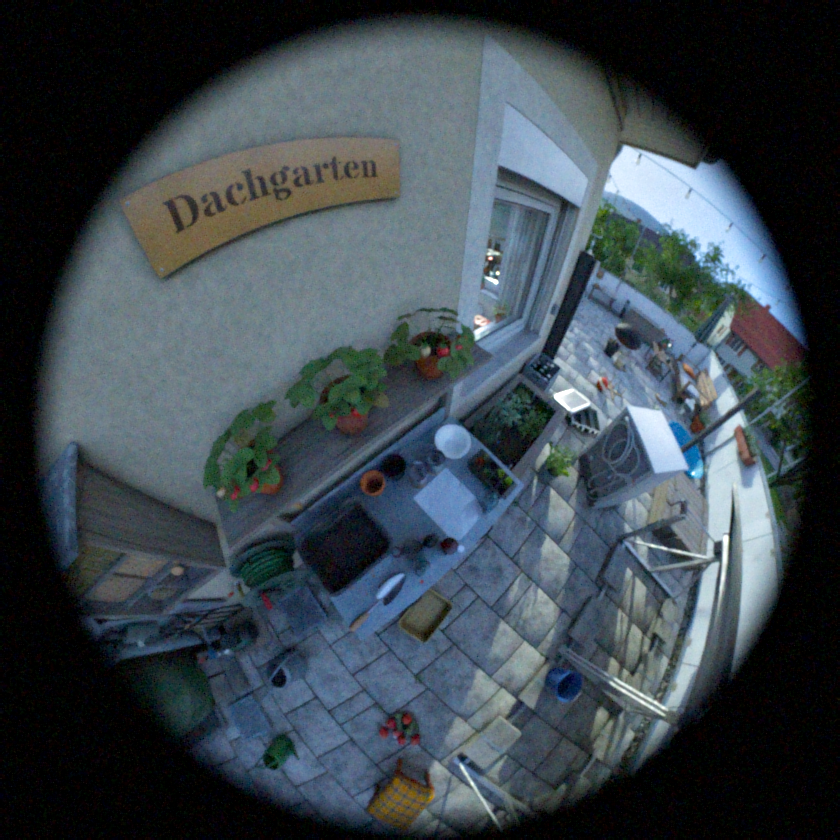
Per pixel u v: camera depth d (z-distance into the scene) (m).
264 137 0.125
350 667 1.036
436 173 0.341
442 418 1.185
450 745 0.667
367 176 0.266
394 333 0.586
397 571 0.800
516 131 0.310
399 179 0.303
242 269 0.255
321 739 0.625
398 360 0.545
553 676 0.841
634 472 1.226
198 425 0.344
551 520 1.714
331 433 0.573
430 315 0.705
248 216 0.195
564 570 1.448
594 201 0.845
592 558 1.470
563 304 1.647
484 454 1.054
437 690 0.959
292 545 0.877
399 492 0.995
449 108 0.213
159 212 0.094
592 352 3.224
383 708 0.855
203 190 0.121
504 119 0.269
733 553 0.404
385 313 0.576
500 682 0.967
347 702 0.857
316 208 0.261
